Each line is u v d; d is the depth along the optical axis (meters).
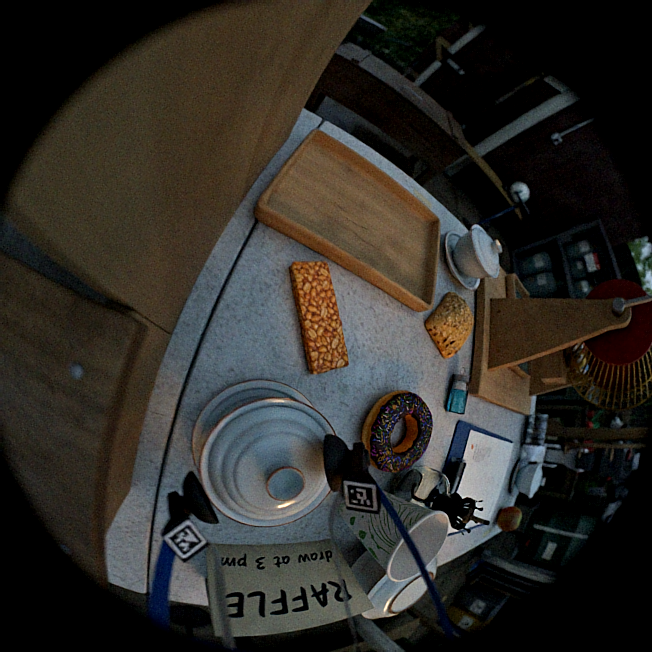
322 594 0.133
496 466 0.387
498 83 1.099
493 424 0.397
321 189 0.275
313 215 0.263
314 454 0.147
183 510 0.103
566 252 1.802
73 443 0.055
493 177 1.568
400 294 0.286
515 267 2.346
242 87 0.067
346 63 0.686
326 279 0.246
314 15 0.052
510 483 0.435
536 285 2.080
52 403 0.053
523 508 1.335
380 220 0.312
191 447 0.162
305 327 0.228
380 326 0.287
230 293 0.214
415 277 0.325
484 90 1.247
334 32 0.093
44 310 0.056
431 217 0.352
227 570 0.135
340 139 0.318
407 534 0.066
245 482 0.123
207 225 0.151
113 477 0.097
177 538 0.077
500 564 1.255
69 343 0.061
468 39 0.744
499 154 1.478
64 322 0.060
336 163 0.296
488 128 1.450
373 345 0.278
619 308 0.155
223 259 0.215
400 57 2.348
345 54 0.665
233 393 0.185
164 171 0.060
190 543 0.080
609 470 0.621
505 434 0.424
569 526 0.844
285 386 0.206
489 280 0.407
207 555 0.144
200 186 0.100
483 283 0.398
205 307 0.202
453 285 0.379
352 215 0.290
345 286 0.273
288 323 0.236
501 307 0.366
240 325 0.214
